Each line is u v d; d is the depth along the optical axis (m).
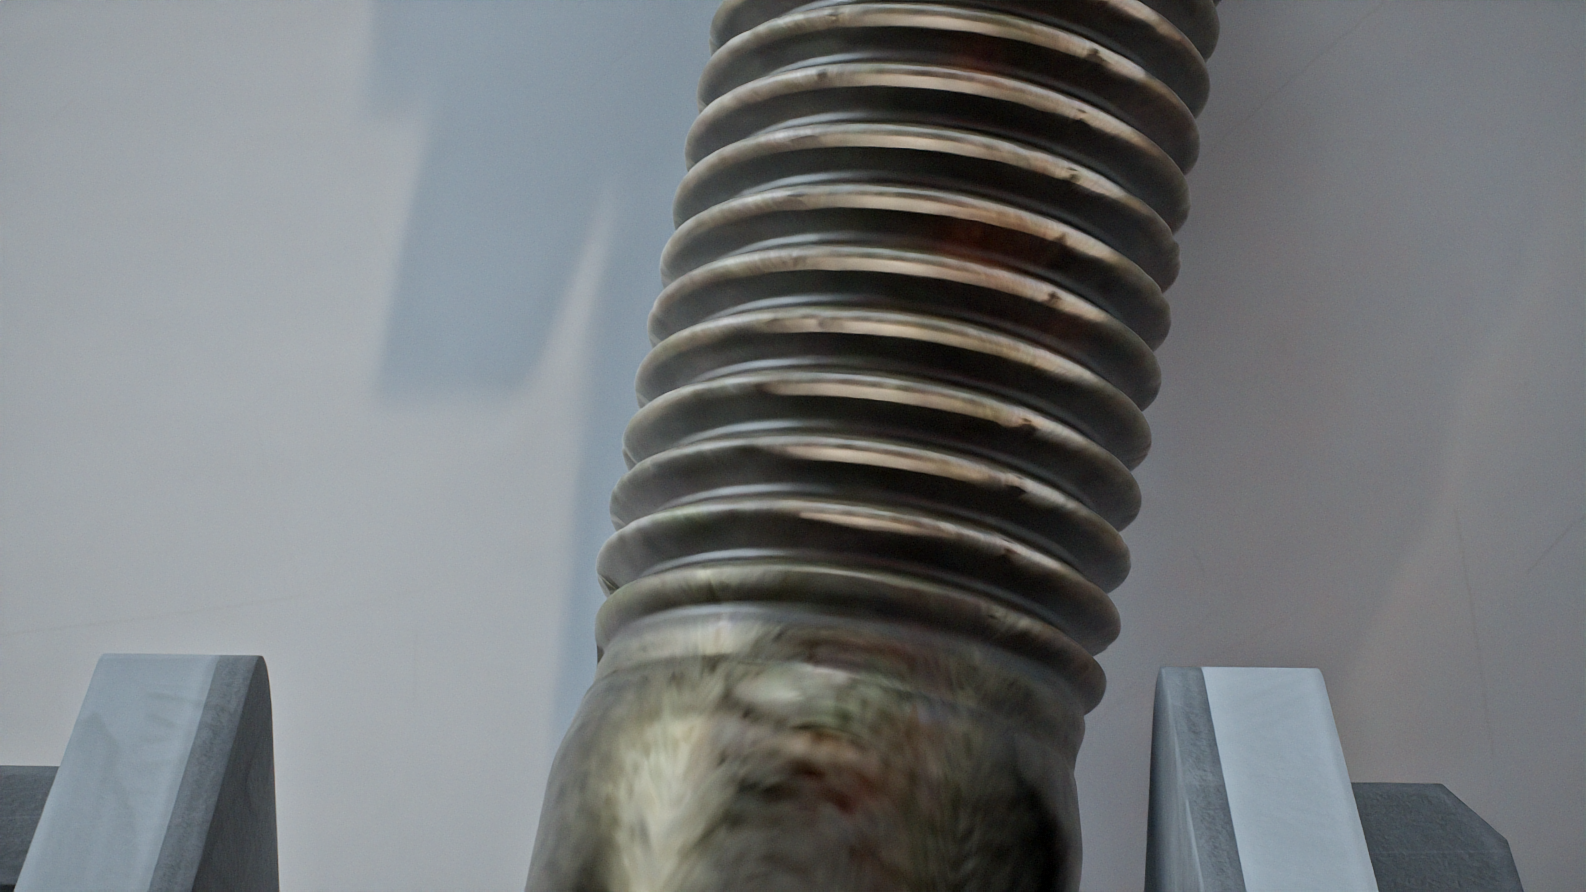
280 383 0.207
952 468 0.179
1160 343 0.195
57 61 0.211
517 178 0.210
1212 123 0.212
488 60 0.212
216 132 0.210
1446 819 0.172
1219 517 0.206
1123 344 0.186
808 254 0.183
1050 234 0.184
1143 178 0.190
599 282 0.209
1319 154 0.212
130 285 0.208
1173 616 0.205
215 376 0.207
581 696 0.203
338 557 0.205
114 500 0.205
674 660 0.179
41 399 0.206
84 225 0.209
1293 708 0.172
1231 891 0.158
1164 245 0.191
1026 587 0.181
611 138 0.211
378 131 0.211
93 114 0.210
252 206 0.209
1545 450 0.208
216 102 0.211
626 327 0.208
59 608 0.204
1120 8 0.189
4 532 0.205
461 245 0.209
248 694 0.173
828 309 0.182
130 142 0.210
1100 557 0.186
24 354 0.207
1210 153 0.211
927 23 0.186
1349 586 0.206
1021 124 0.186
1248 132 0.212
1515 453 0.208
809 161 0.186
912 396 0.180
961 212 0.183
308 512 0.205
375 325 0.208
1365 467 0.207
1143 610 0.205
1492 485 0.207
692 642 0.179
